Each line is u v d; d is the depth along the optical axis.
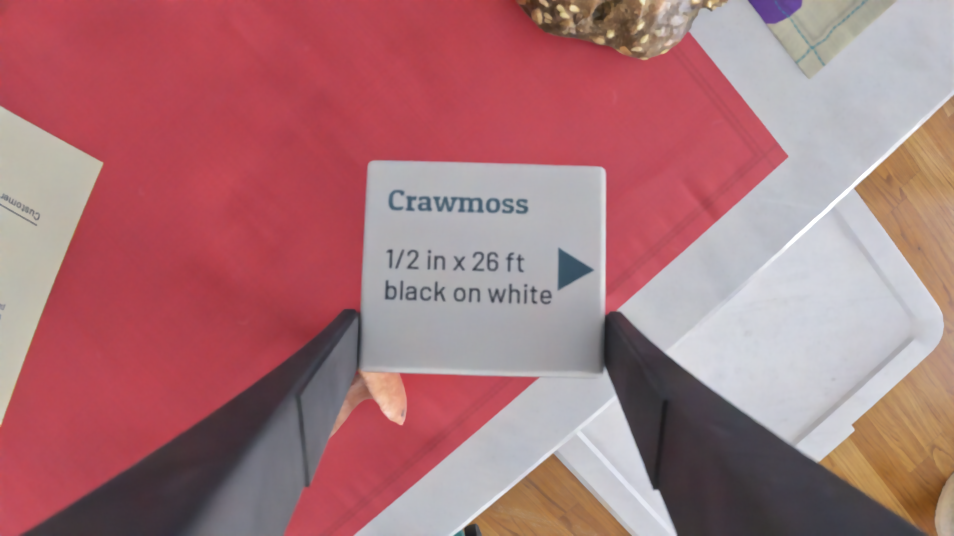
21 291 0.254
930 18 0.250
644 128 0.253
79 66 0.244
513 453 0.271
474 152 0.253
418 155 0.252
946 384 1.232
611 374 0.156
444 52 0.247
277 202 0.253
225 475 0.082
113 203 0.252
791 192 0.259
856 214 0.791
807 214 0.260
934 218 1.185
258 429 0.096
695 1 0.230
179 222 0.253
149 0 0.241
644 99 0.252
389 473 0.270
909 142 1.164
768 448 0.090
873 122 0.256
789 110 0.254
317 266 0.257
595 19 0.231
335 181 0.253
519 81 0.250
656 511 0.843
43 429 0.264
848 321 0.815
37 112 0.246
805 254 0.801
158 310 0.258
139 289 0.257
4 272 0.253
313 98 0.248
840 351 0.820
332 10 0.244
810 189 0.259
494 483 0.272
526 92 0.250
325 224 0.255
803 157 0.257
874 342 0.820
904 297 0.807
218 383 0.263
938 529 1.271
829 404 0.830
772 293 0.807
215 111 0.248
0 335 0.257
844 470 1.250
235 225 0.254
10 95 0.245
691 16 0.236
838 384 0.826
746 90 0.253
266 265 0.257
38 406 0.262
